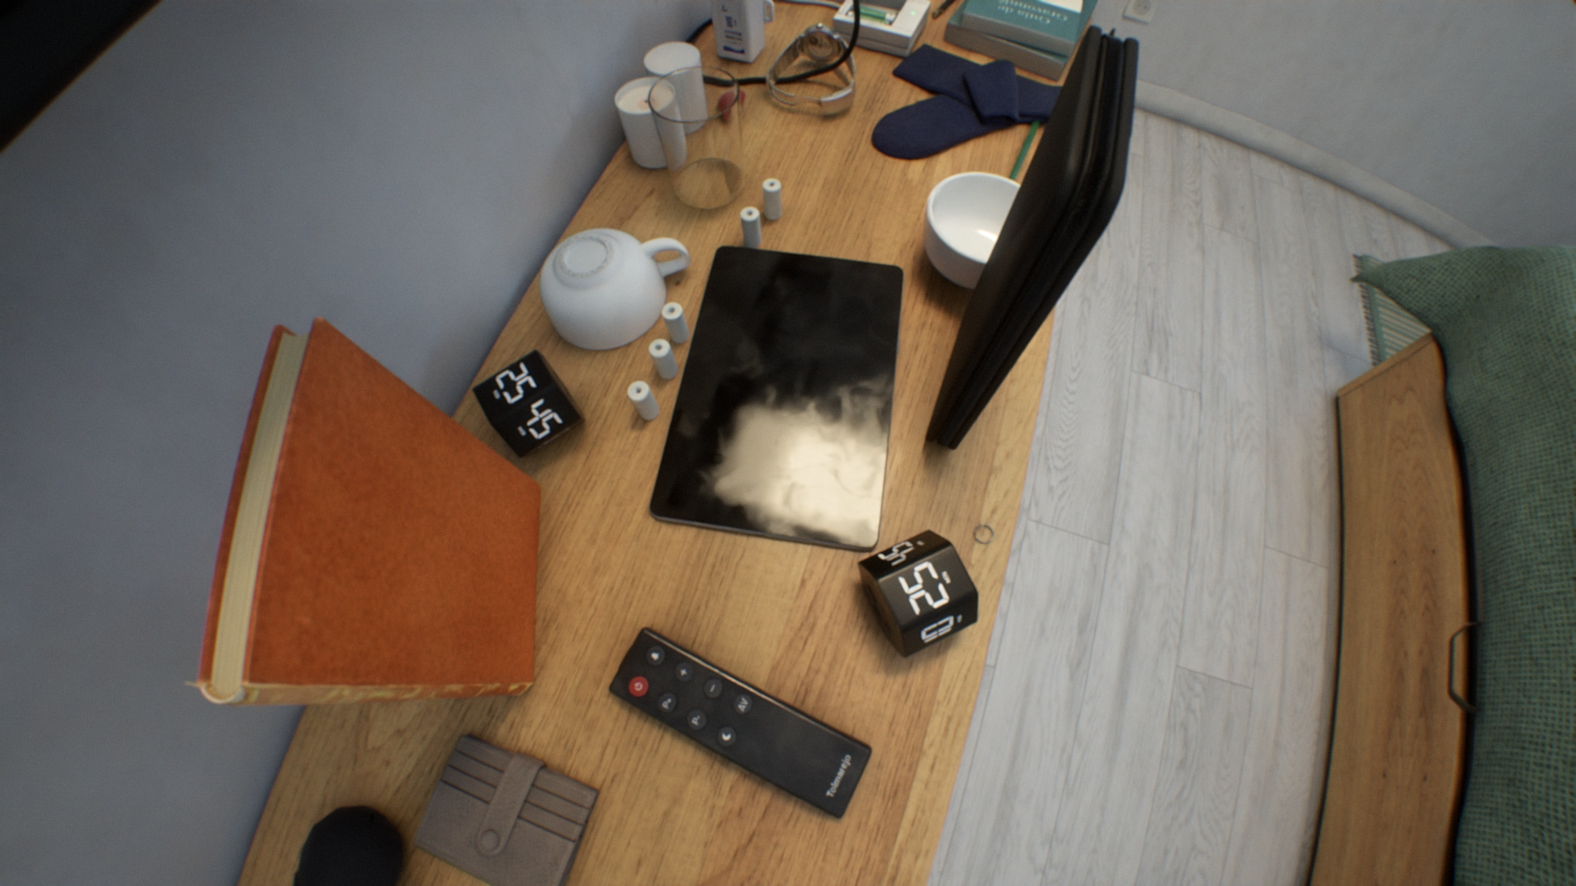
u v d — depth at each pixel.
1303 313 1.378
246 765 0.324
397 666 0.229
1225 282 1.411
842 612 0.374
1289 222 1.497
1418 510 0.935
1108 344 1.341
